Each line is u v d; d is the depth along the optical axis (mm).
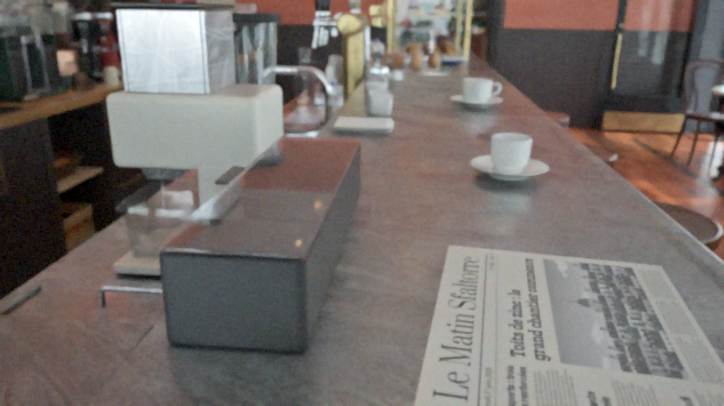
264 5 7051
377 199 795
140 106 873
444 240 657
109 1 3600
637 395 385
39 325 470
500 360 421
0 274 2342
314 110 2414
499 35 6878
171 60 866
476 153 1062
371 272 574
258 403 381
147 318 821
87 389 392
